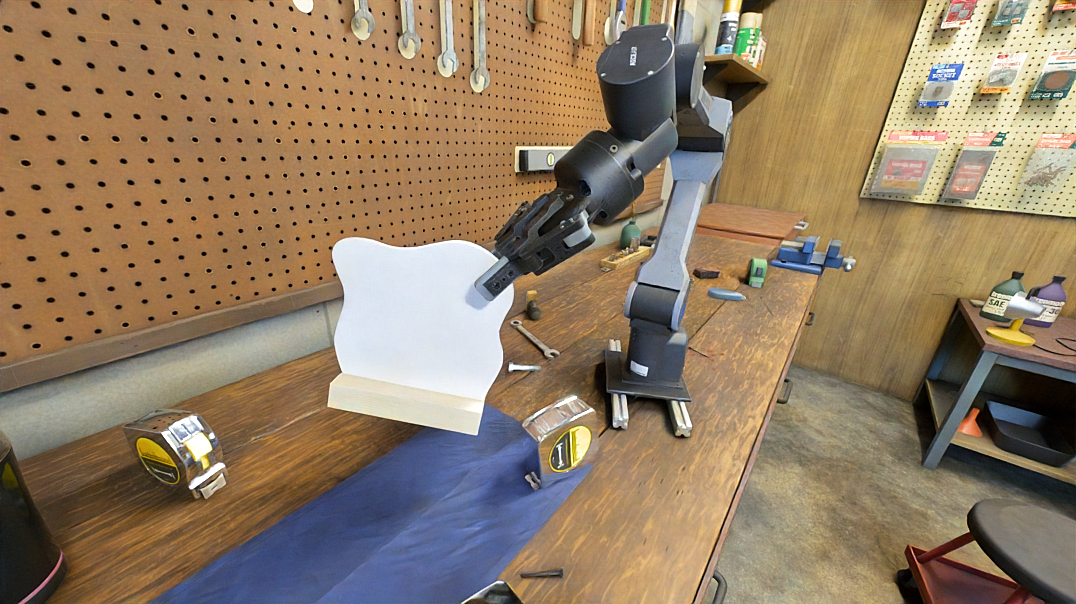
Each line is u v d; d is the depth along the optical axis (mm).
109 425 547
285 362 713
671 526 432
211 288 584
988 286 1882
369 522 422
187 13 491
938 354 2021
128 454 501
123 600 348
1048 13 1560
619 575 382
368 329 383
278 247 640
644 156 347
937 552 1179
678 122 578
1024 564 910
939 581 1175
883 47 1880
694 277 1227
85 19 431
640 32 312
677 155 641
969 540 1108
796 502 1542
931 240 1960
